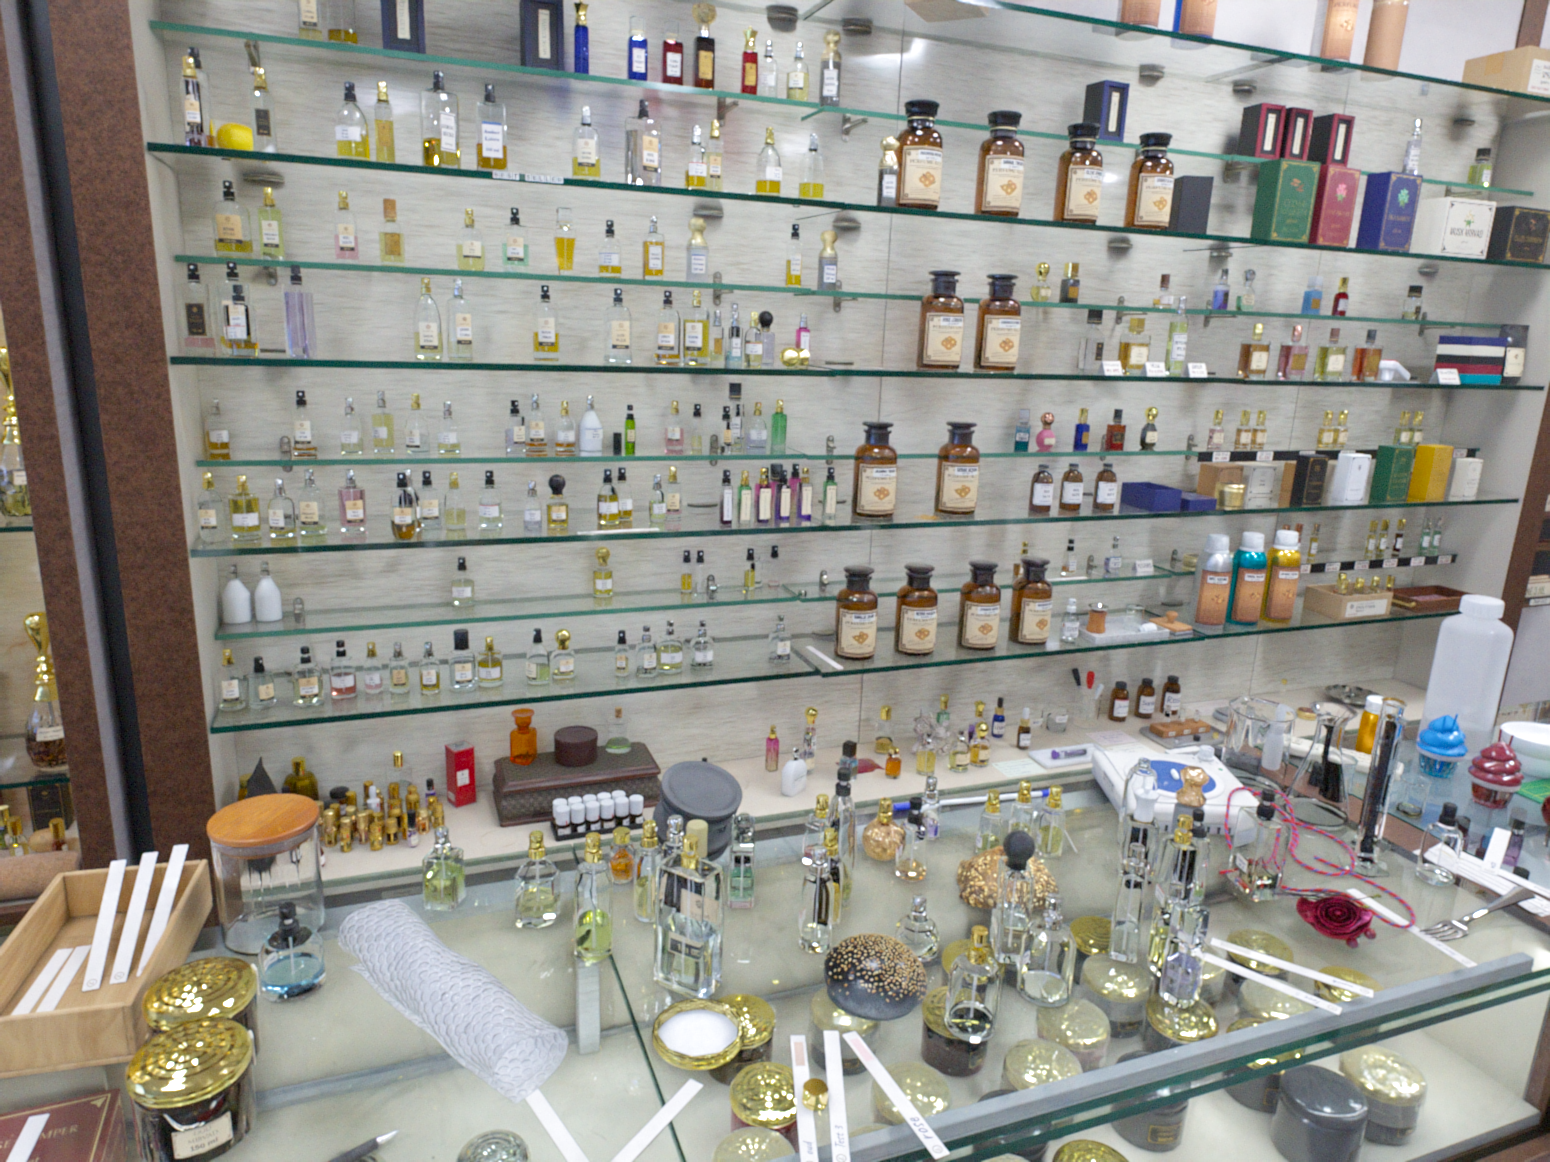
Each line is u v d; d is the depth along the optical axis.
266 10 1.655
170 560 1.565
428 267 1.835
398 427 1.883
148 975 0.873
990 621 2.197
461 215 1.833
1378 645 3.006
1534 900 1.175
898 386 2.232
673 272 1.995
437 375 1.885
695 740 2.265
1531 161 2.618
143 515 1.537
